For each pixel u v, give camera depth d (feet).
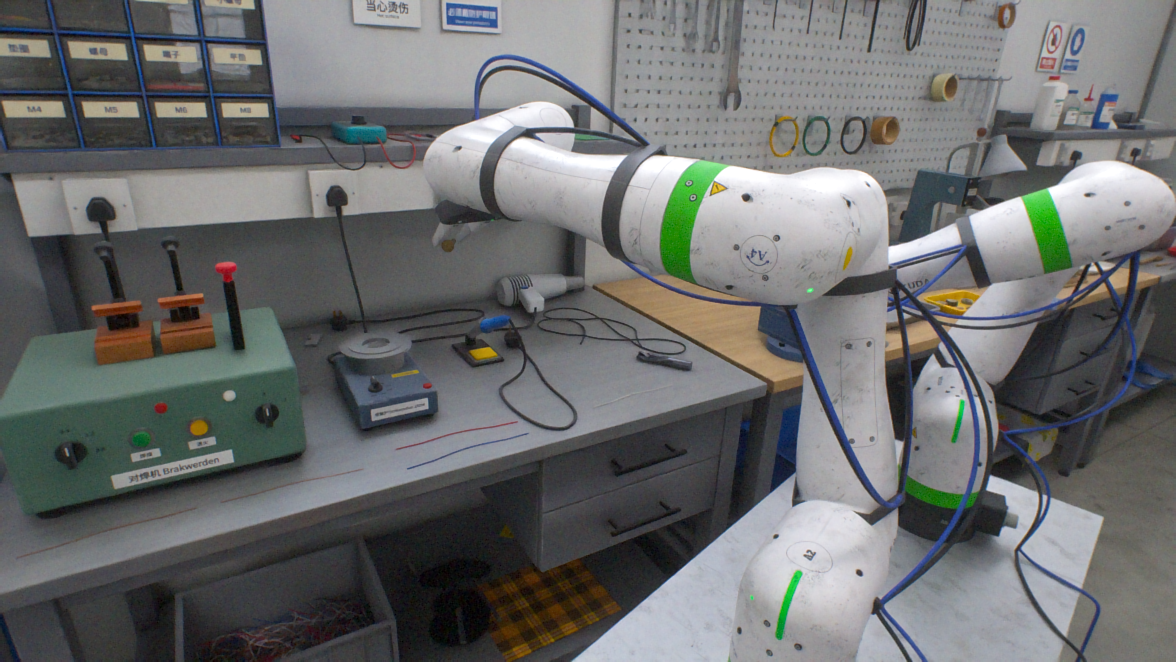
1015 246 3.106
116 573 2.701
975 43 8.189
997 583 3.385
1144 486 8.434
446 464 3.434
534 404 4.091
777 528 2.586
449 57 5.073
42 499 2.849
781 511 3.890
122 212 3.541
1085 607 6.408
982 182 9.294
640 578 5.705
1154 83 10.960
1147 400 10.826
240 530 2.913
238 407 3.146
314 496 3.139
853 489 2.591
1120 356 8.171
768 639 2.252
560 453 3.734
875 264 2.403
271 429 3.264
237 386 3.111
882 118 7.543
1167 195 2.839
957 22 7.880
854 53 7.173
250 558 5.616
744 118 6.786
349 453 3.499
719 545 3.586
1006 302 3.767
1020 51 8.864
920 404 3.682
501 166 2.491
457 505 6.559
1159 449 9.333
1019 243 3.095
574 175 2.327
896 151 8.103
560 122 2.970
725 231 1.955
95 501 3.044
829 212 1.883
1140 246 2.944
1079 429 8.319
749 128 6.763
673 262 2.122
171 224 3.789
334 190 3.977
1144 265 8.016
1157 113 10.993
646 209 2.103
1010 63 8.838
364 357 3.861
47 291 4.139
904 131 8.053
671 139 6.308
